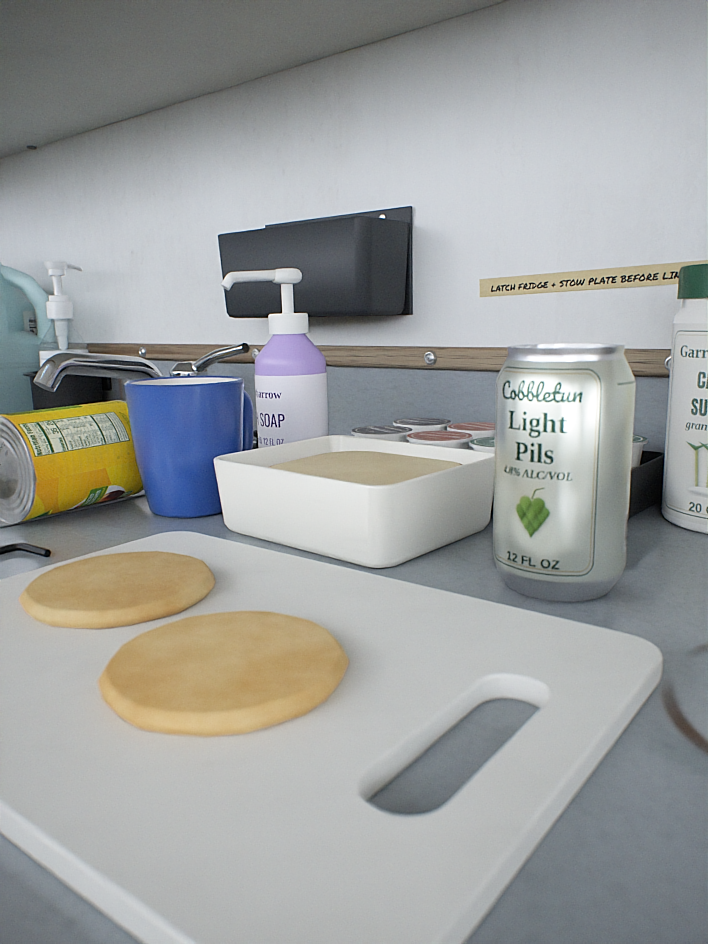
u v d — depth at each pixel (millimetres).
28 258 1154
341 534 422
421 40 669
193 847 186
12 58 723
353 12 630
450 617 324
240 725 233
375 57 702
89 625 317
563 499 348
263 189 819
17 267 1179
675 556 431
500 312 663
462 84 651
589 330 615
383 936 158
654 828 204
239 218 850
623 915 175
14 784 212
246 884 173
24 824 197
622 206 582
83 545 474
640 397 591
